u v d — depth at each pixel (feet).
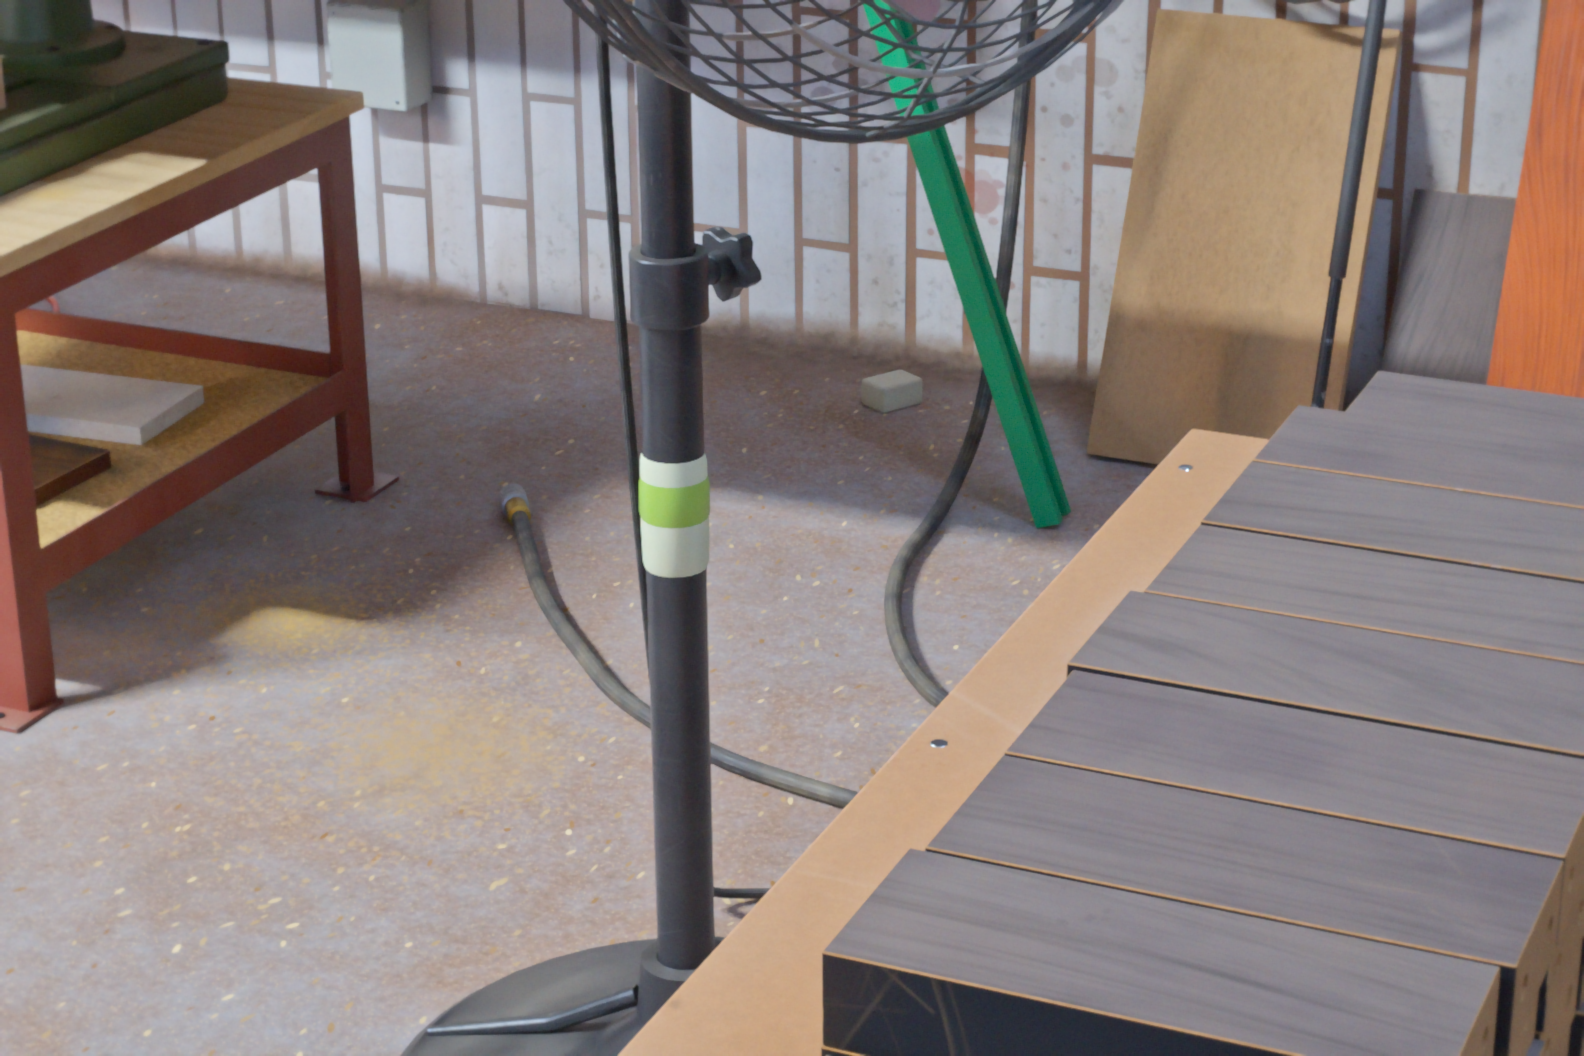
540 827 8.087
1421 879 2.702
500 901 7.731
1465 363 10.150
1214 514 3.470
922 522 9.837
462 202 11.916
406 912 7.685
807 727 8.611
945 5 10.806
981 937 2.617
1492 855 2.741
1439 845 2.758
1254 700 3.044
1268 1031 2.477
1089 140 10.770
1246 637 3.167
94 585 9.561
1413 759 2.913
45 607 8.701
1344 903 2.665
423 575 9.609
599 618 9.300
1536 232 9.220
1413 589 3.275
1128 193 10.439
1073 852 2.753
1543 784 2.864
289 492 10.252
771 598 9.424
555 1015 6.872
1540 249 9.213
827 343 11.455
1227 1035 2.473
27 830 8.098
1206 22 10.368
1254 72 10.297
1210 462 4.616
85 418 9.666
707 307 6.118
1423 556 3.360
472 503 10.148
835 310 11.416
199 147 9.186
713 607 9.366
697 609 6.341
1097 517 9.990
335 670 8.981
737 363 11.375
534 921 7.638
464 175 11.869
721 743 8.525
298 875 7.863
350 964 7.457
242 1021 7.224
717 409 10.935
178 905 7.727
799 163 11.265
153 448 9.586
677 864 6.548
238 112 9.547
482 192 11.866
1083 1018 2.515
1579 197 9.179
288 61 12.013
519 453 10.559
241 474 10.404
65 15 9.432
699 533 6.274
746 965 3.292
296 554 9.771
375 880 7.835
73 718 8.706
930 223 11.130
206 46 9.617
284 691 8.854
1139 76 10.607
